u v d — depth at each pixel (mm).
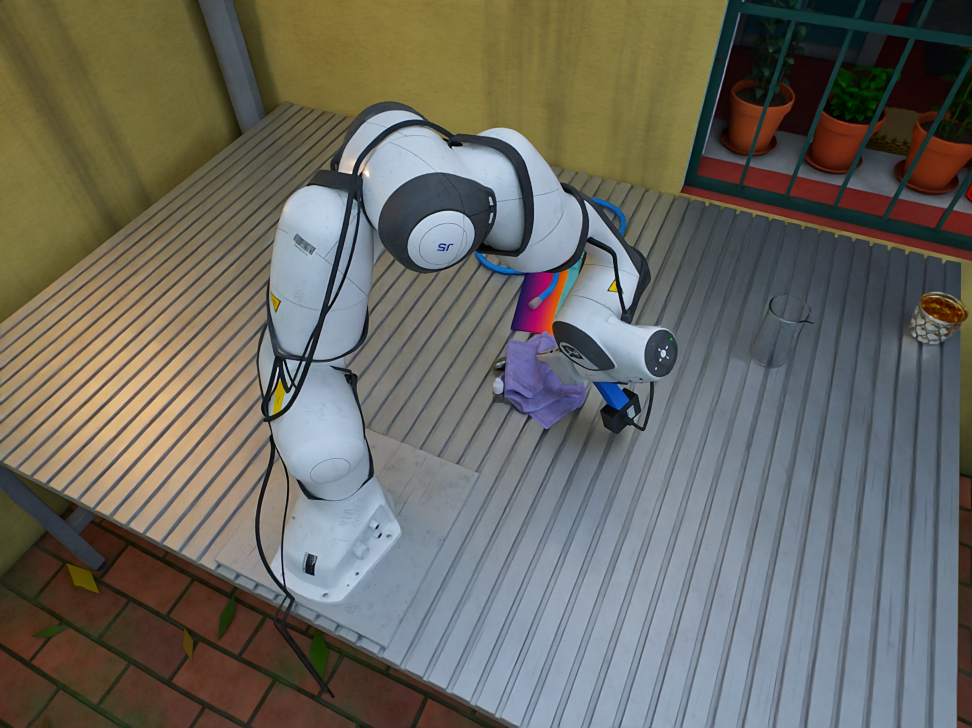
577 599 1034
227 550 1087
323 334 729
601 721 923
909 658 967
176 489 1178
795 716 921
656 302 1455
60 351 1406
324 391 809
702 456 1197
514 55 1720
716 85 1593
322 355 751
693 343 1375
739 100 1800
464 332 1410
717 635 994
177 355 1399
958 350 1345
